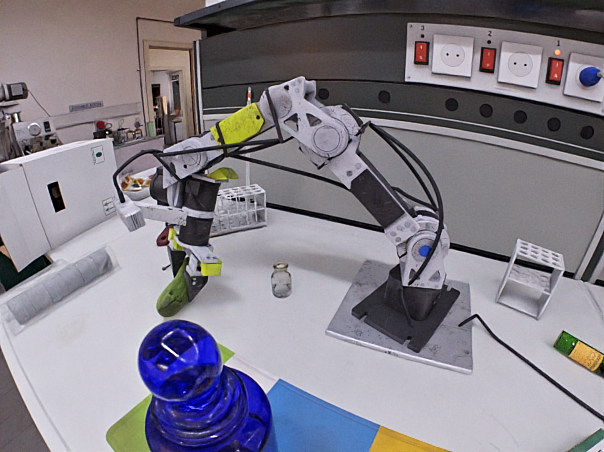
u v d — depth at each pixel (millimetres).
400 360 364
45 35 1840
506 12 432
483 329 402
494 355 352
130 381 314
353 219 752
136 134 3238
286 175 794
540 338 366
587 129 386
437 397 304
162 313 406
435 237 355
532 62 385
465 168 559
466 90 490
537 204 502
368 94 591
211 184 426
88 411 262
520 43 387
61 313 411
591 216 442
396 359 366
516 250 408
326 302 482
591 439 187
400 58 521
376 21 505
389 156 635
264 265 584
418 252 366
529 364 321
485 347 368
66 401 266
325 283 531
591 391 262
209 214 443
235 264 585
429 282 384
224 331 416
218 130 356
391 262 594
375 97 587
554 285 369
